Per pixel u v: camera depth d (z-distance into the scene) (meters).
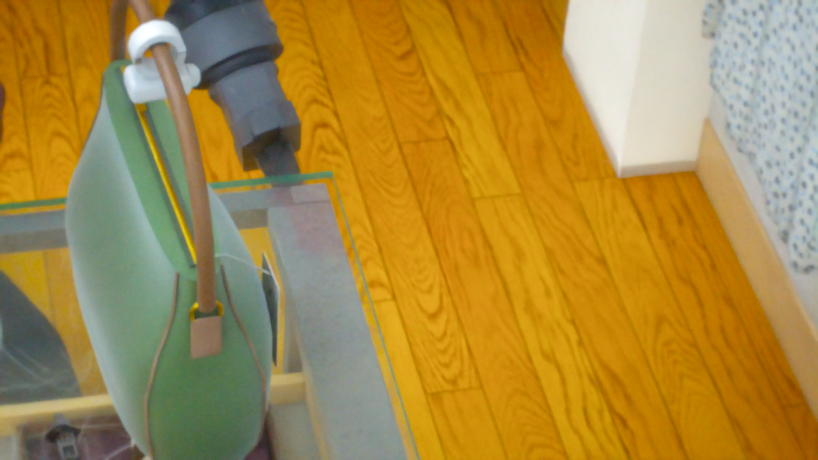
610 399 2.810
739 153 2.998
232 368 1.392
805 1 2.357
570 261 3.006
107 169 1.468
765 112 2.503
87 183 1.494
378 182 3.106
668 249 3.038
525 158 3.168
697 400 2.818
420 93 3.267
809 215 2.382
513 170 3.145
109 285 1.437
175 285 1.350
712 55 2.683
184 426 1.404
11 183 3.053
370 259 2.982
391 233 3.025
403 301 2.923
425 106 3.244
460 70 3.317
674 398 2.818
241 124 1.823
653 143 3.120
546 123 3.233
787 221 2.454
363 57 3.326
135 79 1.364
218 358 1.381
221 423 1.412
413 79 3.292
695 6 2.968
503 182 3.124
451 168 3.140
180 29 1.862
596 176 3.148
